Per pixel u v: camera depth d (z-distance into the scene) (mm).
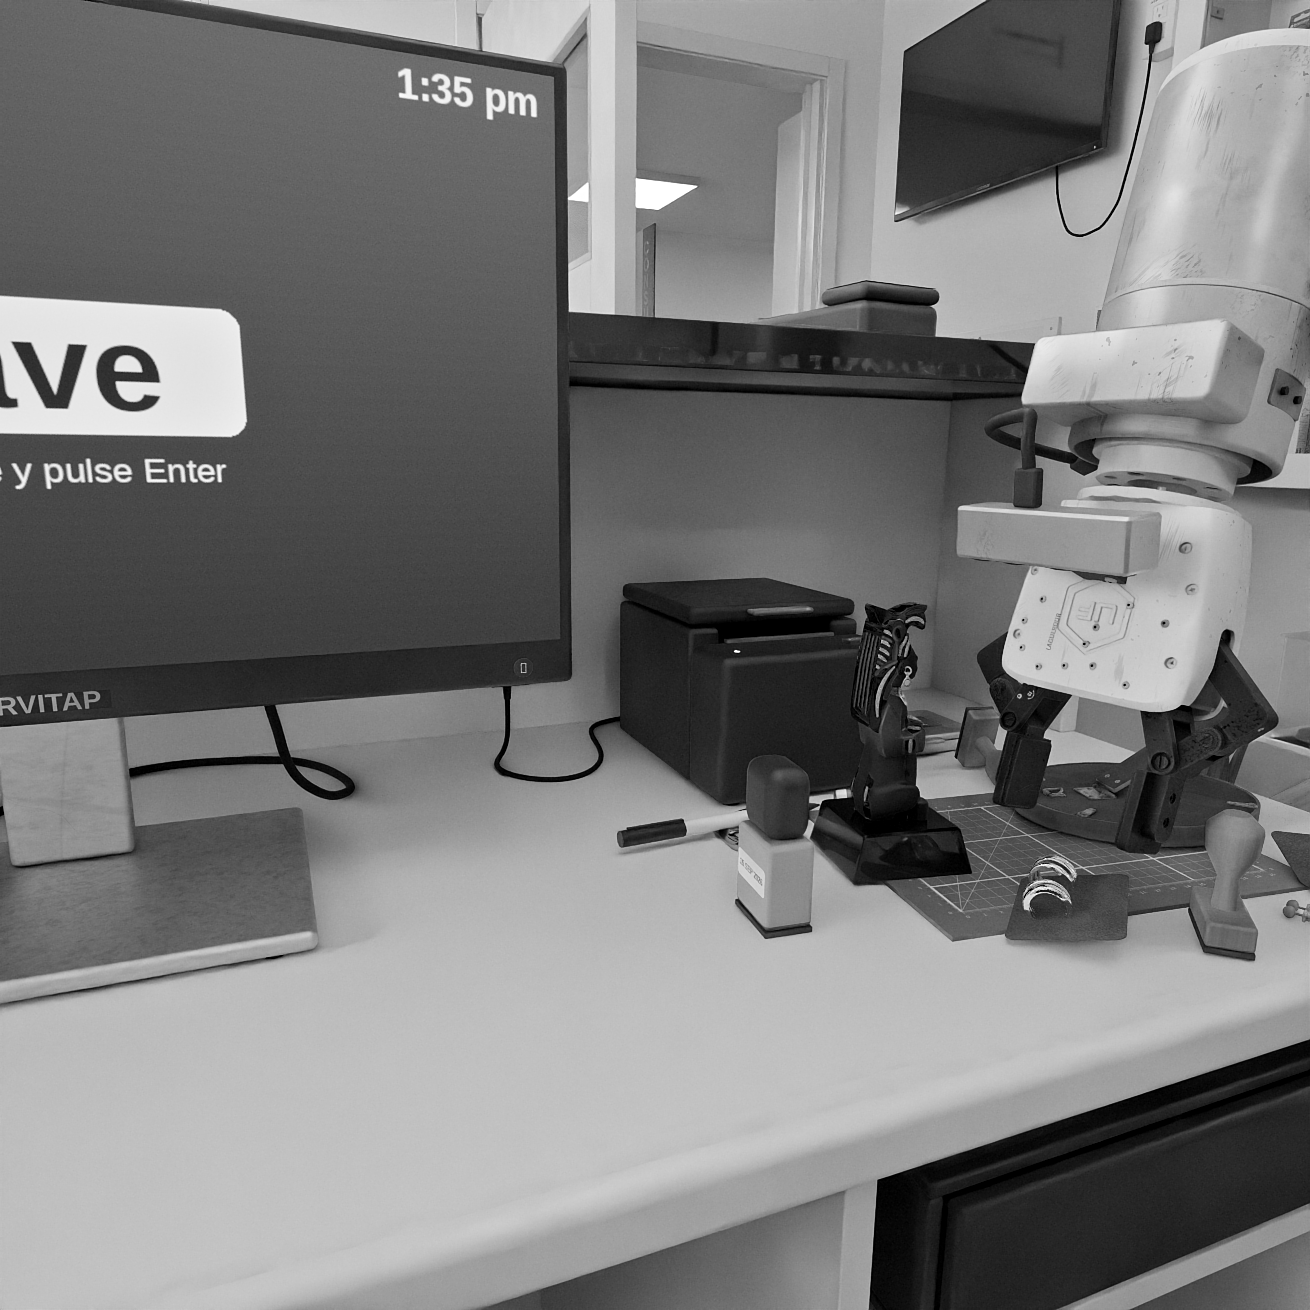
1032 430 437
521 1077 368
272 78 440
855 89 2788
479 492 513
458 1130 339
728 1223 329
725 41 2605
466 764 736
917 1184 422
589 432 808
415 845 583
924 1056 384
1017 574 871
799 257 2874
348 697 509
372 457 489
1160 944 474
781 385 769
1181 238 444
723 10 2599
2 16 399
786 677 642
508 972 442
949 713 897
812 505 903
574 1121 344
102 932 450
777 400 868
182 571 466
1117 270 478
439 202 477
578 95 4090
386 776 706
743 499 875
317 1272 280
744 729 637
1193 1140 464
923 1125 356
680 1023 404
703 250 6749
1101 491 471
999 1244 424
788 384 757
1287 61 426
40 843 519
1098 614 471
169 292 441
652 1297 633
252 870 518
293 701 499
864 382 728
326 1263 283
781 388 803
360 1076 368
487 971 443
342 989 427
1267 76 428
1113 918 468
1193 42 1658
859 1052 386
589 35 1671
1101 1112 460
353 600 499
